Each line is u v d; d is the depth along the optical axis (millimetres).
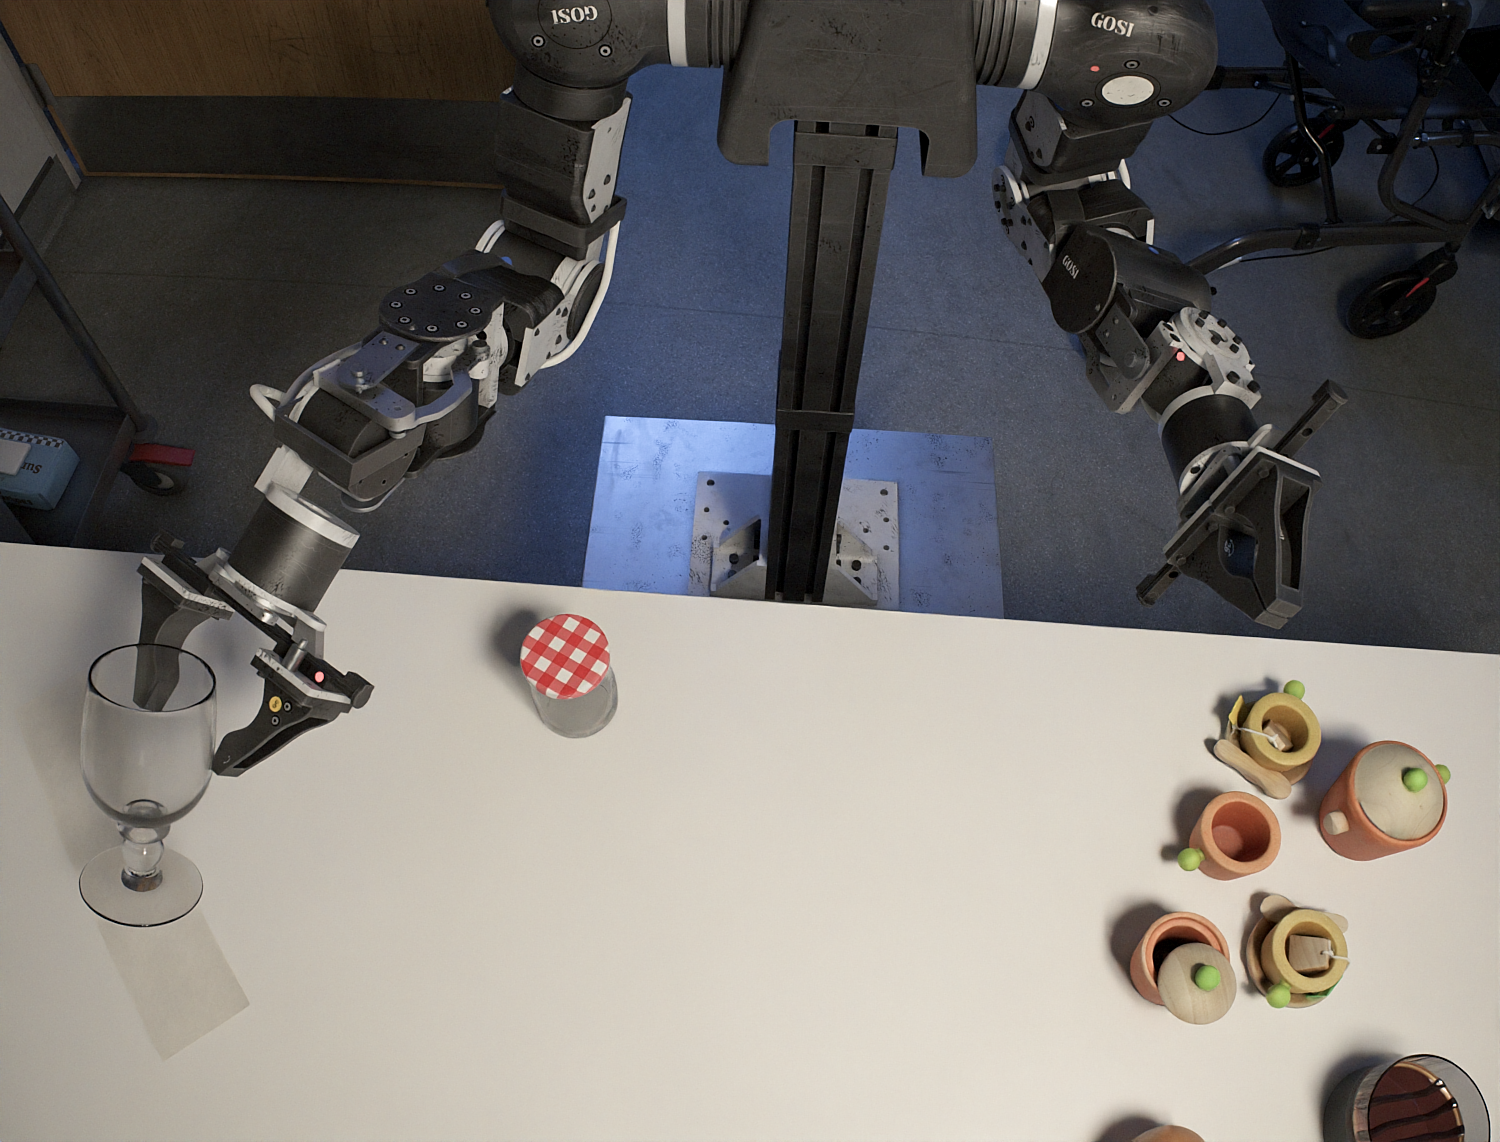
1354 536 1829
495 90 1961
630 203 2163
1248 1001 700
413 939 718
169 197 2186
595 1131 664
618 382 1956
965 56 597
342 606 831
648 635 823
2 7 1844
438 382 677
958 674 810
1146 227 770
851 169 709
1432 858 743
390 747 780
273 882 733
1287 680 809
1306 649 821
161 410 1928
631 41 605
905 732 789
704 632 824
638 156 2227
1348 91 1589
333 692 608
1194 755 782
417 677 805
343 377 600
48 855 736
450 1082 676
